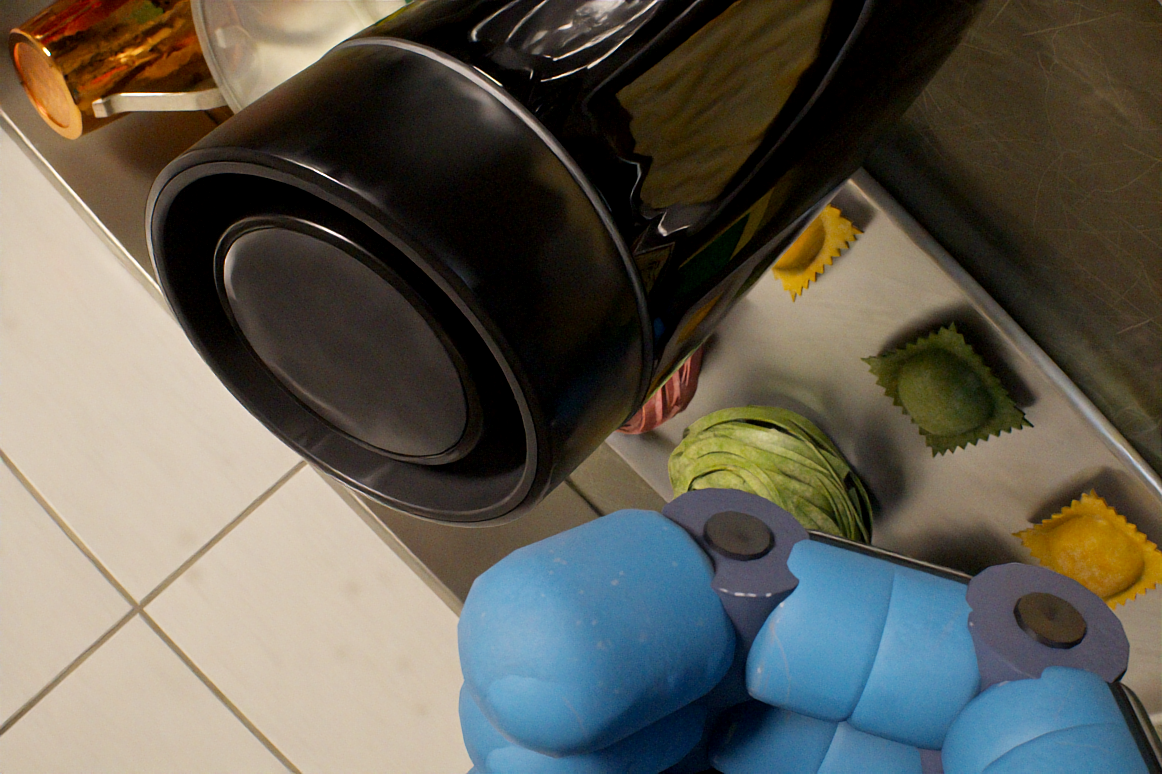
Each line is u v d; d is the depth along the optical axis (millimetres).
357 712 557
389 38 166
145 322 595
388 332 166
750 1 186
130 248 586
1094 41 283
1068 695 66
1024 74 303
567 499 626
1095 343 344
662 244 167
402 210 144
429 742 564
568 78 162
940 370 379
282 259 167
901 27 216
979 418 382
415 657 580
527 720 67
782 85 186
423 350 165
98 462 556
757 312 441
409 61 160
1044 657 70
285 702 545
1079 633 71
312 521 588
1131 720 66
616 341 164
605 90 164
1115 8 273
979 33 305
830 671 72
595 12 171
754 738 84
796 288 409
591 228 158
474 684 70
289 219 158
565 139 157
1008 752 65
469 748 82
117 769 500
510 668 67
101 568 537
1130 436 357
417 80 156
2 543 520
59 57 492
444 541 589
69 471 548
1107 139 298
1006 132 319
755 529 77
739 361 467
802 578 74
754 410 457
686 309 177
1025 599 74
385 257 156
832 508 441
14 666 500
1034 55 297
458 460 203
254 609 558
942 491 434
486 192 149
